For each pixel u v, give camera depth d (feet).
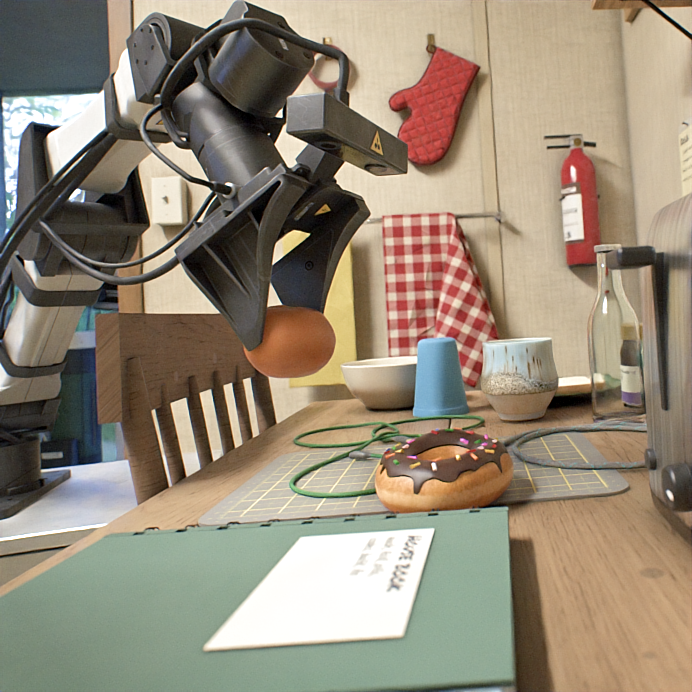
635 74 5.130
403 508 1.295
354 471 1.777
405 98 5.207
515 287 5.326
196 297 5.161
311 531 1.130
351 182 5.284
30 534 2.020
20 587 0.957
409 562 0.952
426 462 1.331
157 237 5.165
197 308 5.158
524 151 5.387
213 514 1.452
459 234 5.151
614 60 5.474
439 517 1.163
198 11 5.274
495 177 5.341
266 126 1.645
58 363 2.352
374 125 1.541
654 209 4.841
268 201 1.422
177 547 1.090
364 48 5.345
